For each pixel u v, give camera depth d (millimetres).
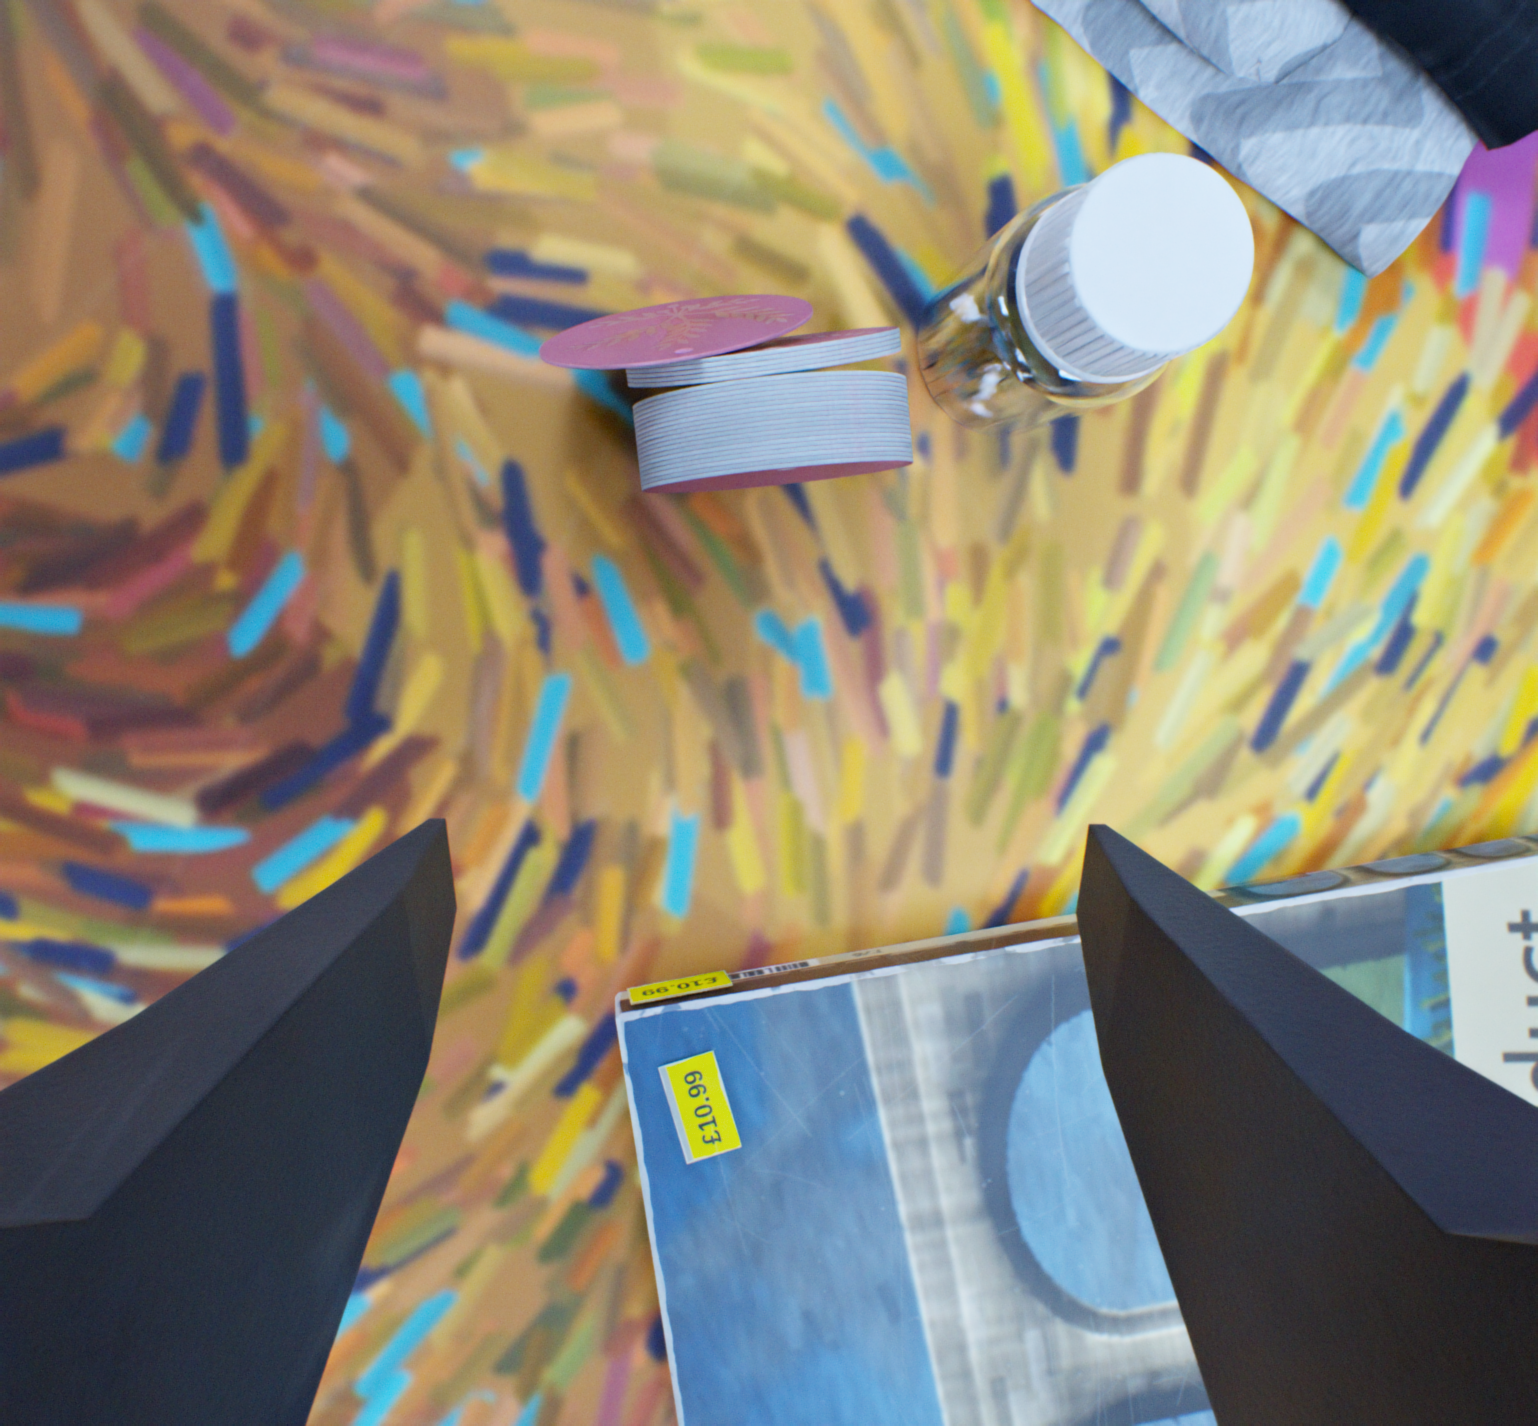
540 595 277
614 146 269
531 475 274
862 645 286
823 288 277
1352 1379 81
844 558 283
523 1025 287
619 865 285
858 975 276
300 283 266
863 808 290
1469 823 305
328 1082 99
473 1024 286
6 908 273
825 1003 275
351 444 270
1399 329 291
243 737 274
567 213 270
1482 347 293
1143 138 280
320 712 275
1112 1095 116
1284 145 273
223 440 267
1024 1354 289
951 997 278
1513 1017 292
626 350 239
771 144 272
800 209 274
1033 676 291
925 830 292
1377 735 301
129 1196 75
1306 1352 86
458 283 269
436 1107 287
